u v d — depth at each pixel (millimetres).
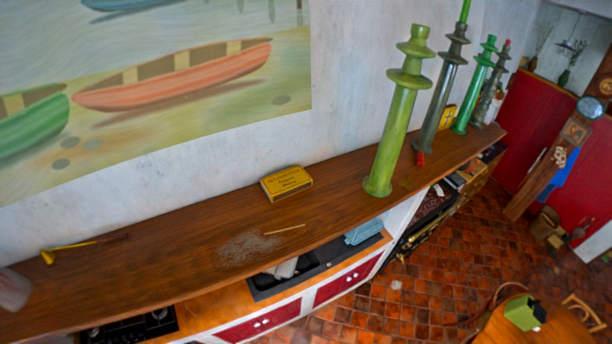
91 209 376
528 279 1868
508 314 1030
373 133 681
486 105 759
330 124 584
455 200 1844
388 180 509
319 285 1348
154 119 348
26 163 244
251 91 413
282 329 1737
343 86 544
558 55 1929
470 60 769
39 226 317
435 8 549
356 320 1799
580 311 1402
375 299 1950
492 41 546
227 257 404
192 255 400
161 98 338
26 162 243
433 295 1927
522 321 949
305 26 393
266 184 522
